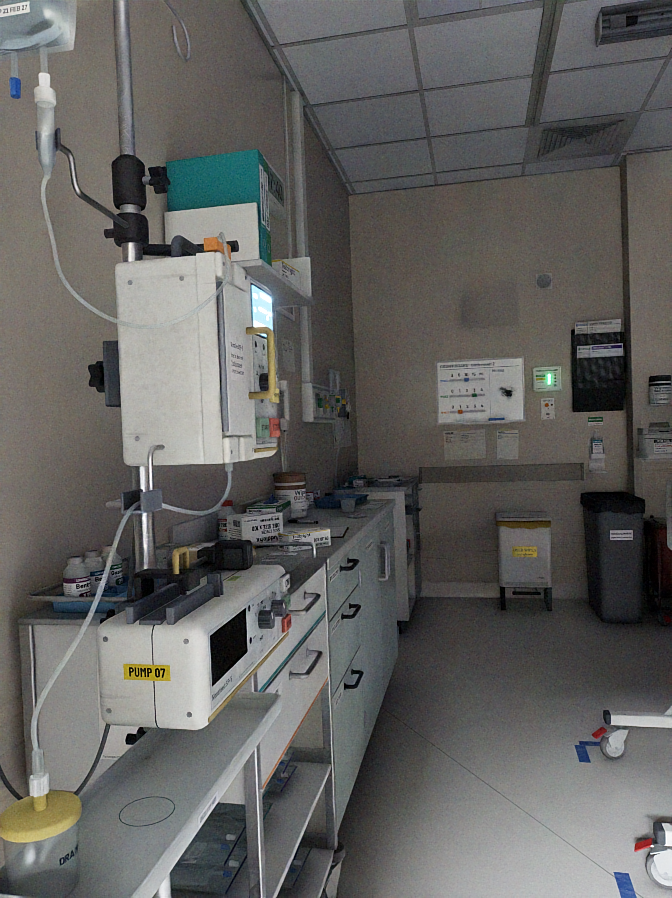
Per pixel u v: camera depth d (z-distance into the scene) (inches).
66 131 61.25
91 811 26.51
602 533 167.39
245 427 31.04
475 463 198.55
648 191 179.45
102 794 27.63
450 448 199.81
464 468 198.31
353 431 199.19
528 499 195.89
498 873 75.96
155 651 26.87
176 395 29.48
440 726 113.91
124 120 33.16
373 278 202.72
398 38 123.06
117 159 32.88
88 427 63.24
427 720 116.44
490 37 123.76
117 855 23.64
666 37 125.91
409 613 168.13
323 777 68.06
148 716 27.03
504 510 197.35
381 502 128.59
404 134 163.13
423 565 202.62
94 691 50.14
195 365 29.27
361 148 170.23
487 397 196.63
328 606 71.09
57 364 58.84
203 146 92.90
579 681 131.43
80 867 23.06
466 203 196.57
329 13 114.96
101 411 65.52
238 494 102.17
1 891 21.81
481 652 150.42
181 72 86.46
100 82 67.21
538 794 91.86
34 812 21.71
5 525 51.76
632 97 148.73
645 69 137.05
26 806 22.11
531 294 193.81
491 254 195.65
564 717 115.60
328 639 70.61
